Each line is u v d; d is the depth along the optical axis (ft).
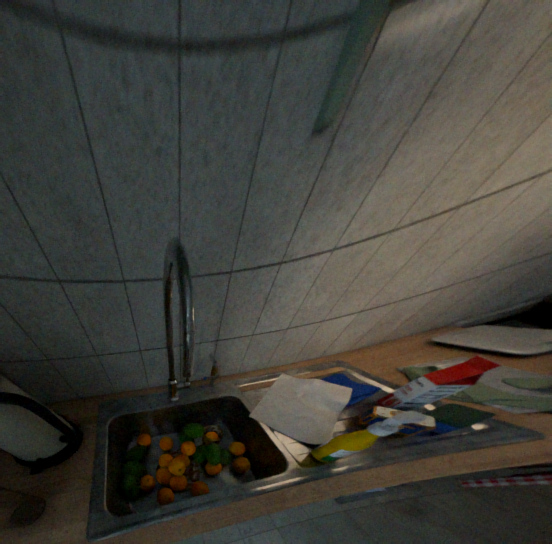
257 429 1.668
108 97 0.850
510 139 1.373
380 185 1.269
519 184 1.574
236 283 1.377
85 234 1.037
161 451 2.099
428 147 1.244
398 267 1.707
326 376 2.114
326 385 1.861
